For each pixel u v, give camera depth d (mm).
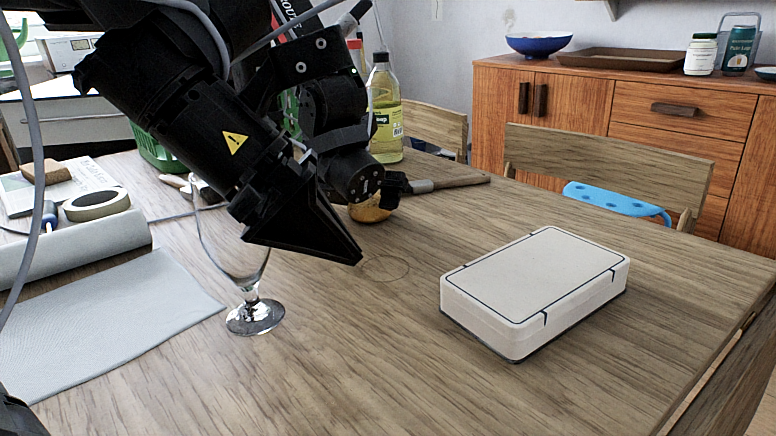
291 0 564
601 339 481
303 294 582
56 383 465
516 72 1936
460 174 922
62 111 1305
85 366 485
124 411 430
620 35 1998
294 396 435
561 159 1006
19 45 1983
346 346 492
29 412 286
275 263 653
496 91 2046
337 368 464
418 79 3055
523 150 1058
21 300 604
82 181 978
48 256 630
